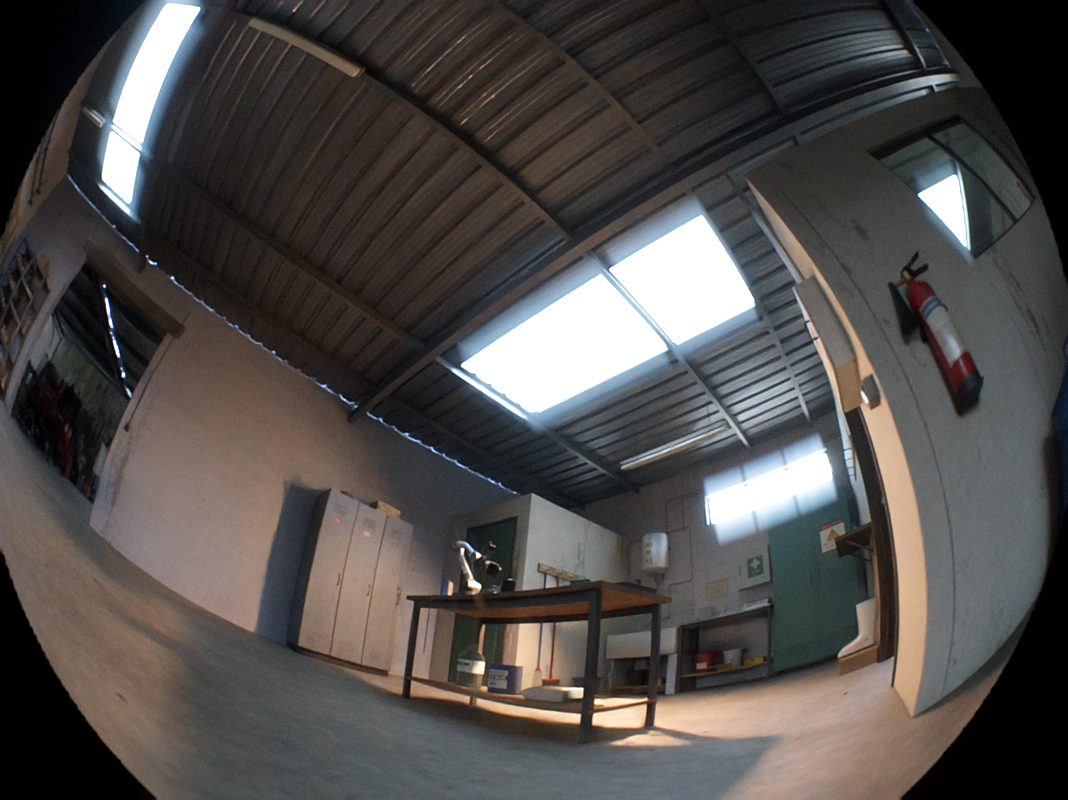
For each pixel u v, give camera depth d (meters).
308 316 3.687
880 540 1.518
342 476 4.372
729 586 4.056
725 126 1.954
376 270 3.256
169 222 2.564
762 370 3.722
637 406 4.418
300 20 1.296
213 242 2.873
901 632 0.611
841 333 1.095
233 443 3.454
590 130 2.179
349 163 2.407
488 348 3.885
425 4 1.413
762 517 4.220
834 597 2.657
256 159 2.247
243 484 3.387
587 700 1.322
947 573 0.369
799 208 1.234
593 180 2.507
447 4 1.447
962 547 0.357
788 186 1.322
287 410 4.126
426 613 4.369
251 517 3.316
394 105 2.057
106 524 1.777
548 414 4.625
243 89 1.668
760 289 2.966
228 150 2.104
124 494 2.124
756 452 4.729
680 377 3.941
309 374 4.443
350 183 2.573
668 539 5.068
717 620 3.476
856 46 0.887
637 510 5.693
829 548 3.004
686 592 4.420
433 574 4.706
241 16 0.965
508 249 3.010
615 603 1.953
